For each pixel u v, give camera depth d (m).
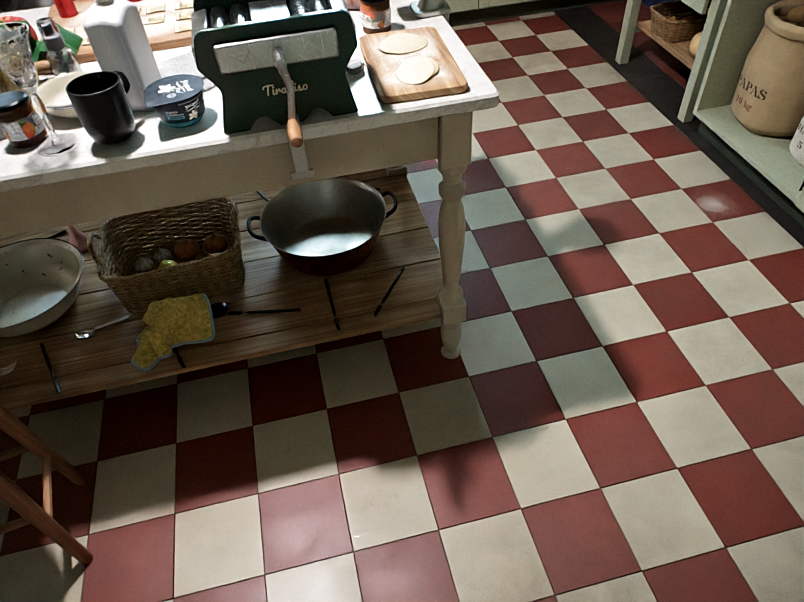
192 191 1.217
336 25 1.013
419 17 1.407
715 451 1.527
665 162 2.374
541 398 1.661
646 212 2.174
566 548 1.383
